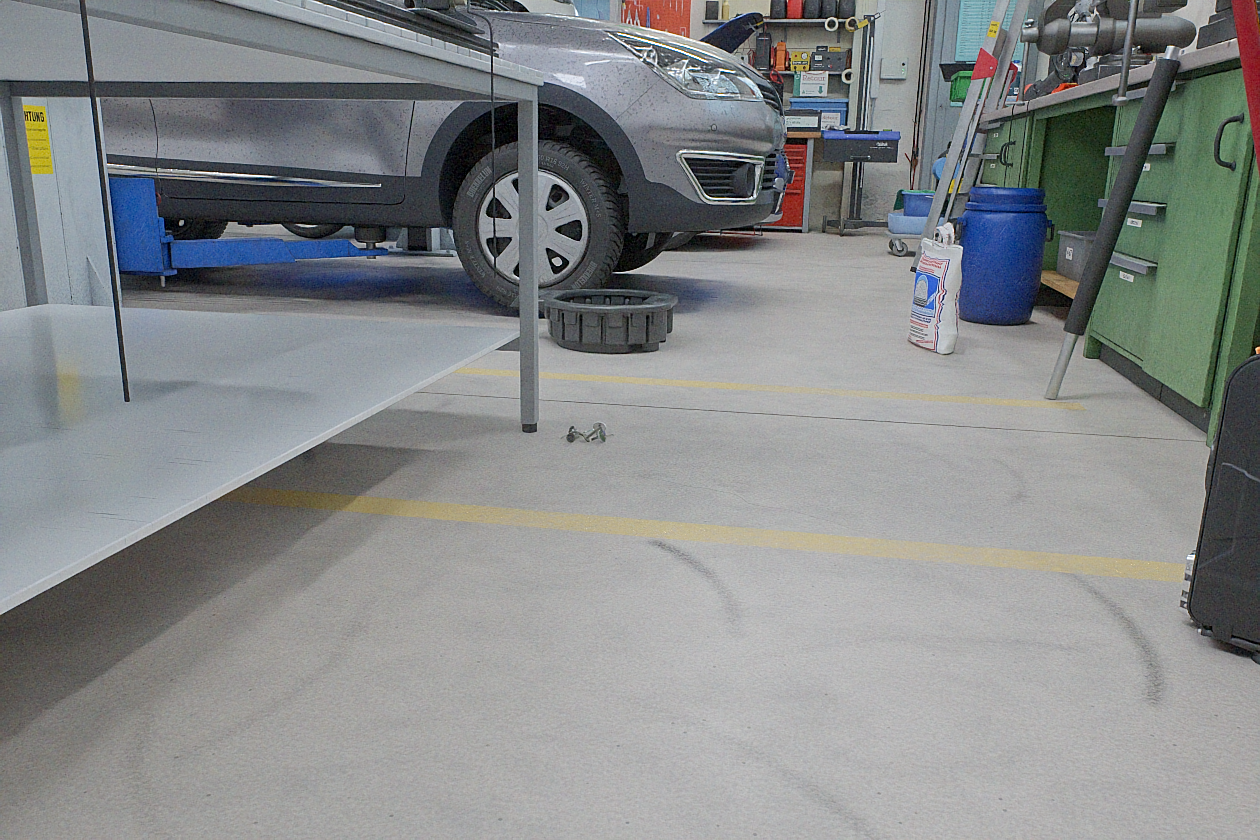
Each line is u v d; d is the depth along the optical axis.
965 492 1.878
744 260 6.254
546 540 1.600
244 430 1.353
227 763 1.000
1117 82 2.910
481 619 1.322
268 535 1.598
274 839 0.890
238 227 8.158
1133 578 1.498
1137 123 2.449
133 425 1.367
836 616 1.352
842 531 1.666
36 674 1.161
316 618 1.316
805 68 8.926
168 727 1.060
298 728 1.063
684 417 2.387
